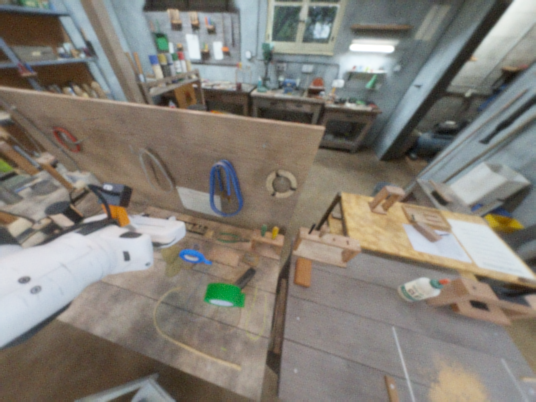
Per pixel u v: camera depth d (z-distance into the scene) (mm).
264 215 681
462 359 493
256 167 510
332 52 2522
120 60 981
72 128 598
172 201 791
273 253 704
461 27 1903
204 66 3094
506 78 2269
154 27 2840
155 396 881
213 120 434
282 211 632
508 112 1316
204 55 2946
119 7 2788
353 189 2377
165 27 2802
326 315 562
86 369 1047
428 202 1385
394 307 584
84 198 921
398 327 545
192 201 743
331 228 1066
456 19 1994
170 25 2765
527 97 1226
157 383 934
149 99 1202
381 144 3010
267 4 2349
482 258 727
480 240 793
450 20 2050
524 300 461
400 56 2373
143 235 270
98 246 234
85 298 578
